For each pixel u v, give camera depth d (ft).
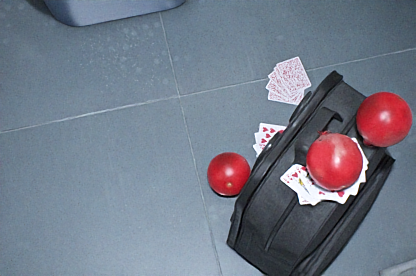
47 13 6.746
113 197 6.346
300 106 5.179
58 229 6.272
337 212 5.146
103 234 6.268
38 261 6.204
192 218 6.313
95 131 6.485
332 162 4.717
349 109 5.178
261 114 6.547
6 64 6.621
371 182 5.754
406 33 6.757
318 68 6.666
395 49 6.717
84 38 6.693
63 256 6.218
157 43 6.693
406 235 6.308
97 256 6.222
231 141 6.483
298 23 6.763
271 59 6.674
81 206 6.323
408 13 6.805
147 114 6.530
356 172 4.756
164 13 6.765
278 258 5.576
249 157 6.451
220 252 6.247
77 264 6.204
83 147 6.448
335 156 4.718
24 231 6.263
